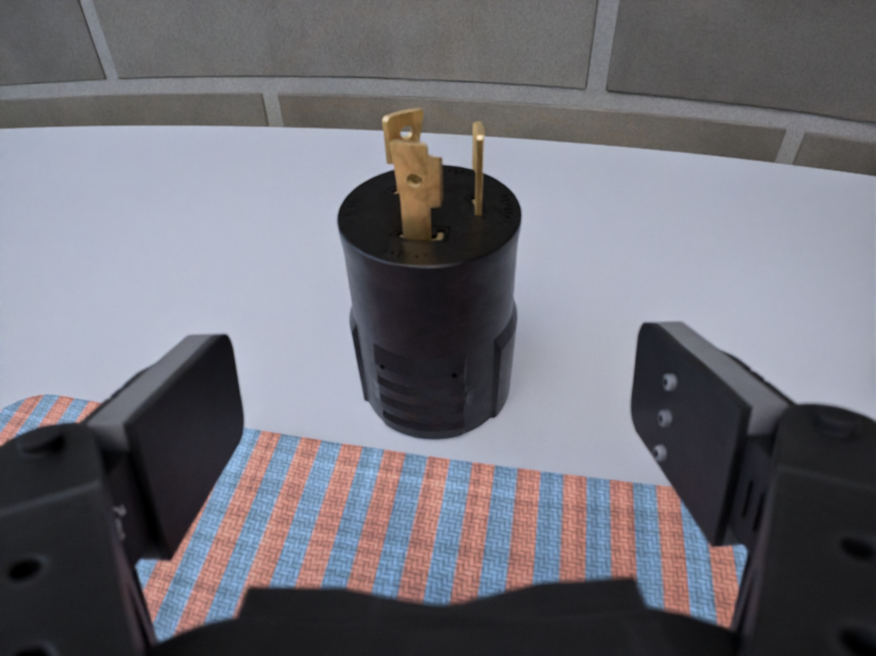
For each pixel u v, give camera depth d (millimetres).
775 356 205
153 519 72
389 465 176
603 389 197
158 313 232
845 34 335
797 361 203
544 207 279
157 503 72
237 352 214
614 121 418
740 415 67
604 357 208
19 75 477
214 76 450
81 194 307
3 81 484
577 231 264
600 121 420
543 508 164
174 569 152
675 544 154
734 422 68
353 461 177
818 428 59
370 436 186
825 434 58
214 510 166
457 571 152
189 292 241
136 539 68
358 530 161
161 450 74
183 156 332
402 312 146
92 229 280
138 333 223
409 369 160
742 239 258
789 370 200
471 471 174
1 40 452
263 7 402
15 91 492
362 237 143
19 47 455
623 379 200
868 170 396
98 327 227
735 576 147
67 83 478
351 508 166
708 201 281
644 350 100
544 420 189
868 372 198
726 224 267
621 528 159
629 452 179
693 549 153
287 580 151
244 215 282
